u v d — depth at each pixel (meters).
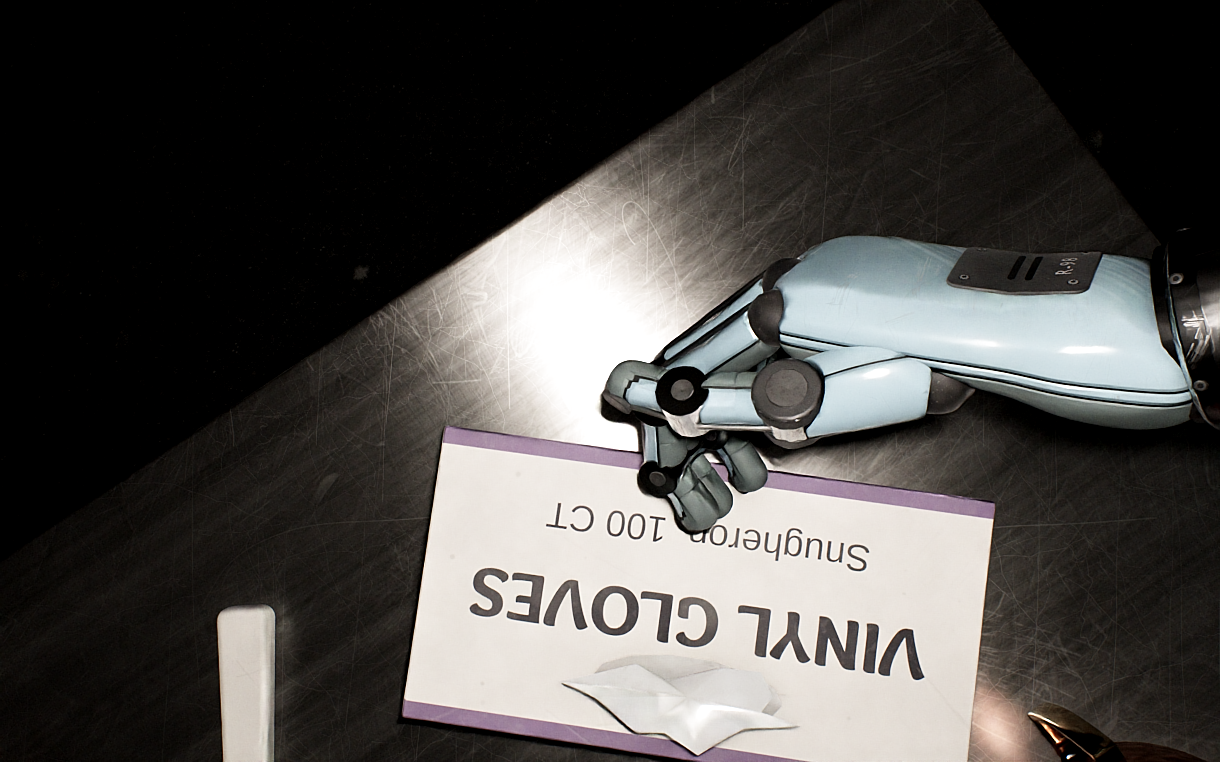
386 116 1.419
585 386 0.521
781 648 0.448
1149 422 0.312
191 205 1.421
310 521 0.522
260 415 0.526
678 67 1.408
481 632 0.453
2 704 0.522
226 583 0.521
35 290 1.422
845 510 0.451
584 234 0.526
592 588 0.453
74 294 1.419
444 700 0.452
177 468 0.526
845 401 0.332
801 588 0.449
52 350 1.415
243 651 0.505
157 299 1.414
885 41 0.527
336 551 0.520
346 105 1.422
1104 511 0.507
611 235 0.526
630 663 0.443
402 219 1.409
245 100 1.428
